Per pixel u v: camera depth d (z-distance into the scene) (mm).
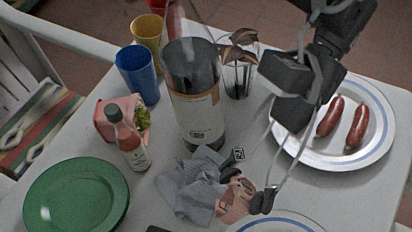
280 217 585
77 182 611
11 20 873
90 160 614
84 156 652
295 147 644
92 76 1695
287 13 1891
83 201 596
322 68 372
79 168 611
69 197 599
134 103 603
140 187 626
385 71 1722
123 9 1896
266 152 659
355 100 703
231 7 1910
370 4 340
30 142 921
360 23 351
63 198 598
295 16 1882
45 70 1108
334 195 622
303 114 402
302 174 640
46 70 1105
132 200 615
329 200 618
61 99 979
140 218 601
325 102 430
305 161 629
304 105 396
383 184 632
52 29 865
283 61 330
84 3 1913
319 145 660
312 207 612
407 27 1852
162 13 683
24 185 626
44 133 933
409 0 1944
